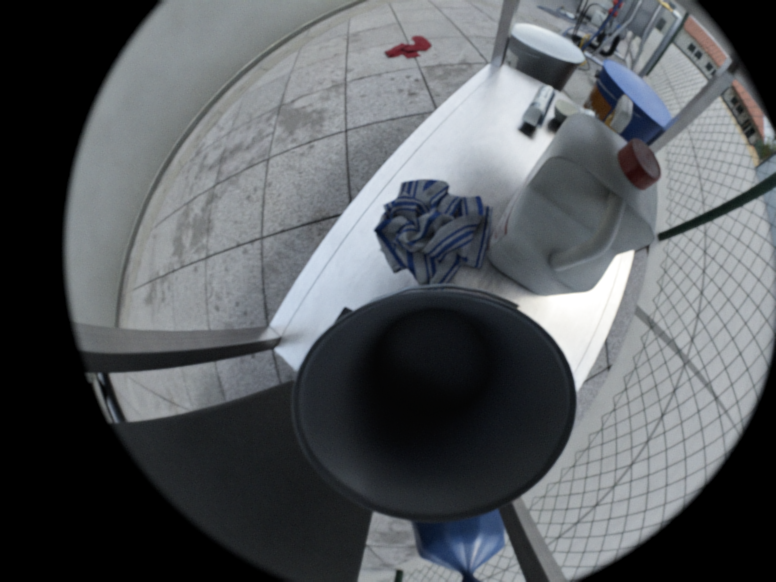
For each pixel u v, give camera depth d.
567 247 0.292
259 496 0.130
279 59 1.081
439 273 0.431
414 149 0.512
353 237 0.461
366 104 0.873
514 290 0.432
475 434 0.269
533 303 0.425
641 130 0.501
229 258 0.706
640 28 0.534
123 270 0.644
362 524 0.185
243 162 0.822
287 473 0.227
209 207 0.769
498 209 0.474
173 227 0.752
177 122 0.774
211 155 0.857
